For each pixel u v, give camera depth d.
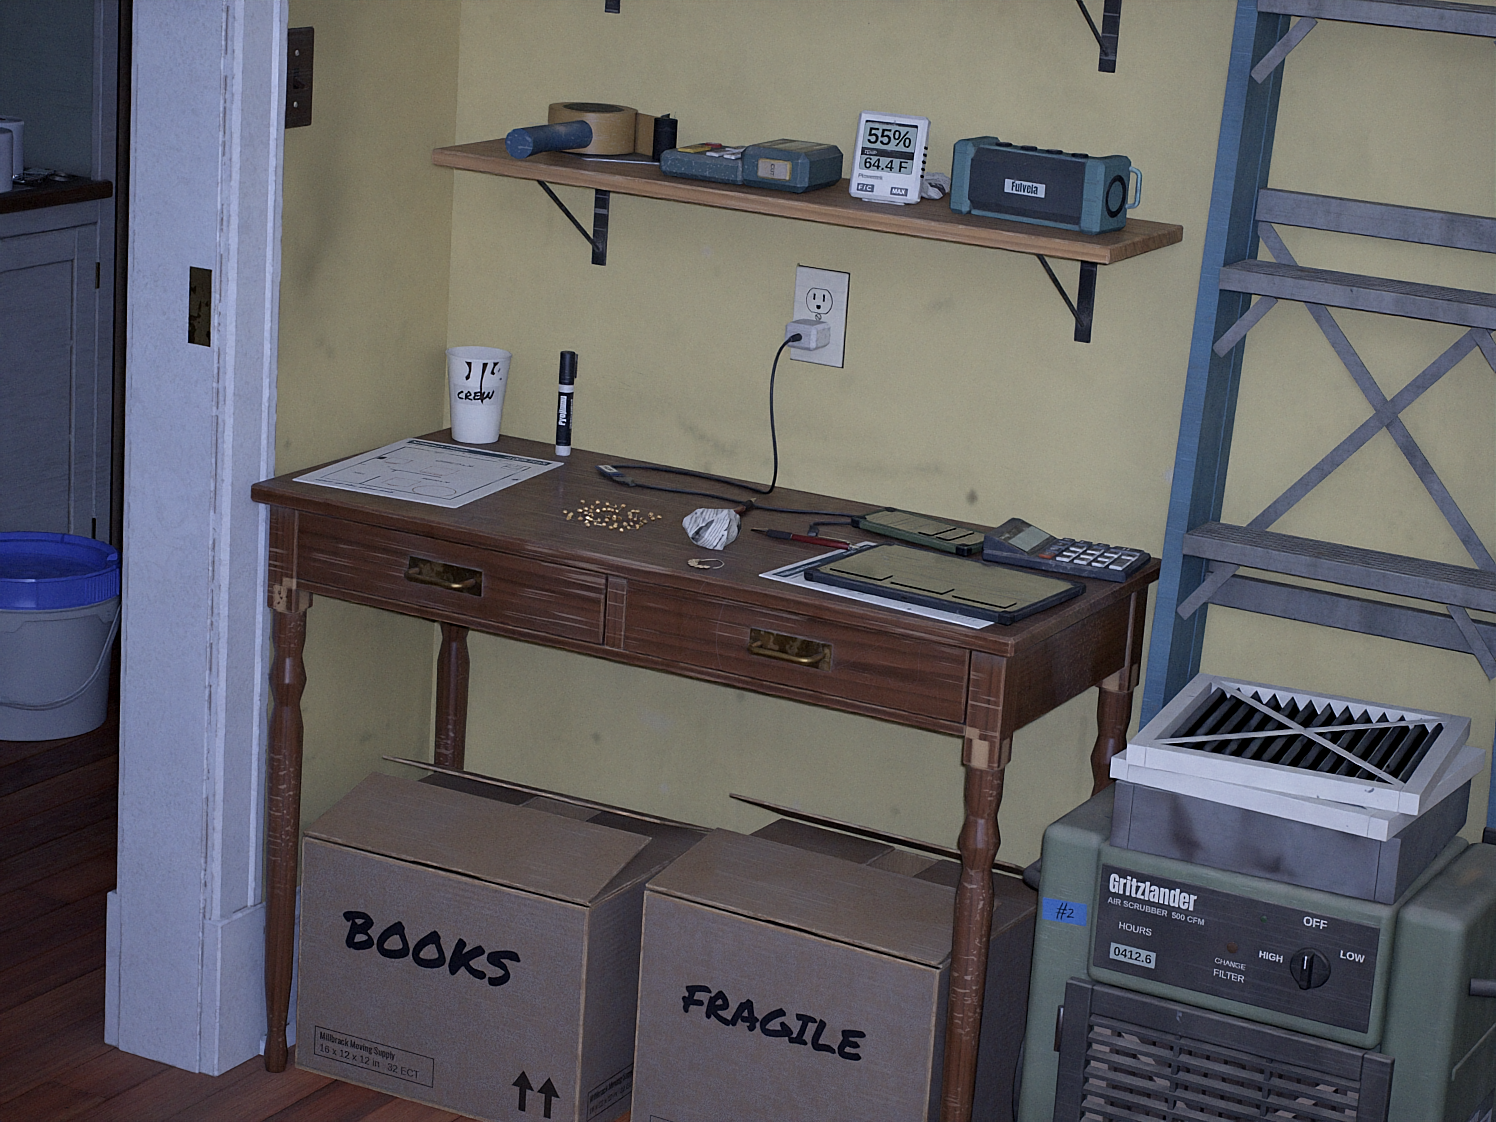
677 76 4.032
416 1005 3.991
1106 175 3.627
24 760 5.151
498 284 4.212
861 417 4.002
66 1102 3.956
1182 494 3.689
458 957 3.948
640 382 4.140
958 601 3.533
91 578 5.203
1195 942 3.427
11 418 5.525
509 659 4.314
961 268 3.901
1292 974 3.374
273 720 3.964
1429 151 3.610
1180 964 3.440
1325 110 3.656
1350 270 3.677
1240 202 3.622
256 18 3.764
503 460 4.075
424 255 4.185
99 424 5.719
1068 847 3.496
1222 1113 3.479
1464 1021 3.373
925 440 3.967
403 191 4.118
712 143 3.910
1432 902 3.350
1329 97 3.651
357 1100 4.016
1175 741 3.421
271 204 3.846
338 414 4.079
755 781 4.171
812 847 3.972
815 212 3.730
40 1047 4.105
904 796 4.074
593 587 3.706
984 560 3.753
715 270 4.058
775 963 3.733
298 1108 3.982
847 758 4.102
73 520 5.703
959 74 3.855
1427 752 3.442
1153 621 3.735
